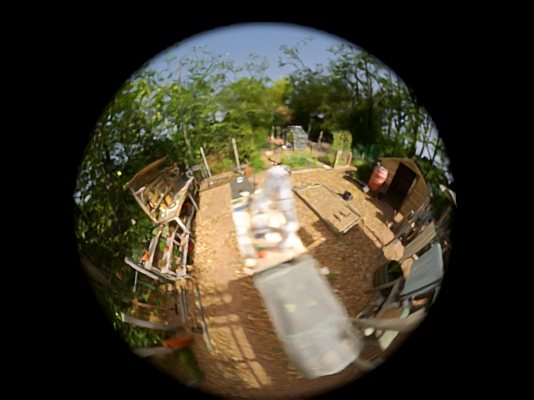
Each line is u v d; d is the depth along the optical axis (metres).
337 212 2.119
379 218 1.859
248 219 1.271
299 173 3.897
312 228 1.953
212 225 2.241
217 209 2.623
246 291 1.249
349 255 1.428
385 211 1.997
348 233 1.752
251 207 1.428
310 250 1.653
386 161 1.872
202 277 1.381
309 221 2.126
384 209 2.070
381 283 0.692
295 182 3.365
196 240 1.950
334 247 1.612
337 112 4.874
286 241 0.841
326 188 2.873
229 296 1.172
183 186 2.423
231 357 0.421
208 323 0.815
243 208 1.410
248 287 1.296
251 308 1.057
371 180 2.416
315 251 1.624
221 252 1.731
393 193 2.713
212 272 1.448
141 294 0.709
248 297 1.181
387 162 1.843
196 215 2.546
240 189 2.114
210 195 3.219
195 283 1.285
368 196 2.592
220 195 3.110
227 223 2.240
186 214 2.151
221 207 2.669
